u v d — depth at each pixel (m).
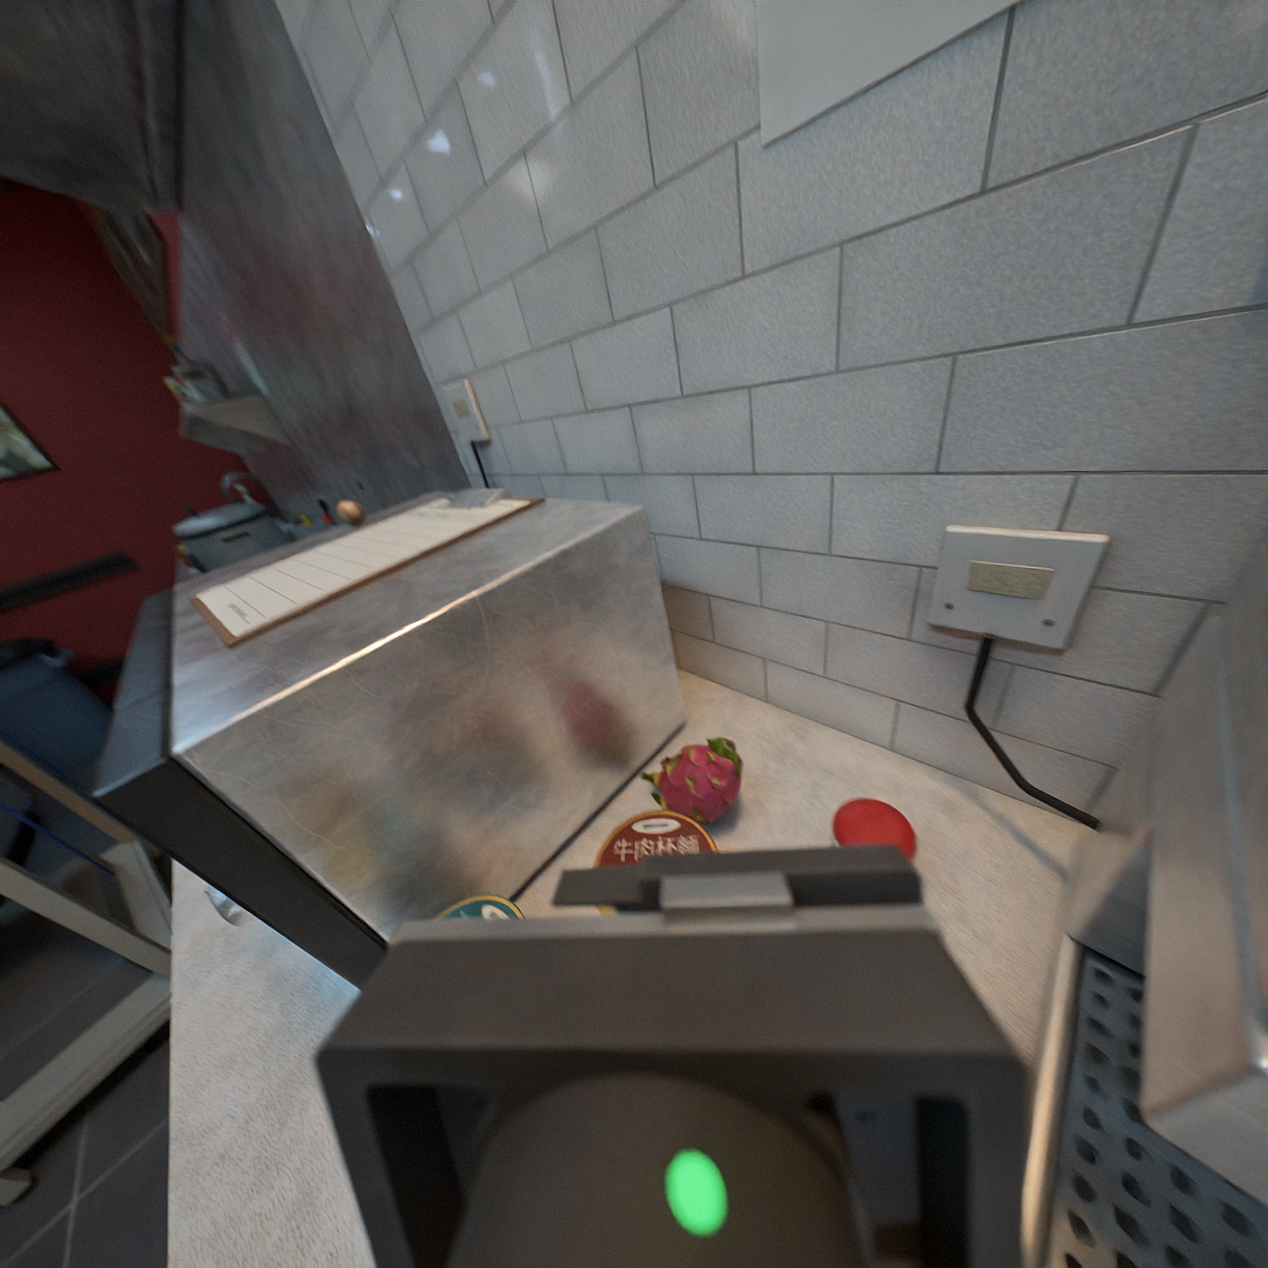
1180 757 0.209
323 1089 0.066
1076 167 0.211
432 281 0.595
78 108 1.062
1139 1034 0.250
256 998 0.394
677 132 0.314
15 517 2.532
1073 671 0.319
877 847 0.083
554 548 0.353
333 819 0.277
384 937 0.325
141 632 0.405
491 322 0.556
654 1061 0.058
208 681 0.275
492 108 0.403
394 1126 0.070
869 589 0.394
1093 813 0.323
